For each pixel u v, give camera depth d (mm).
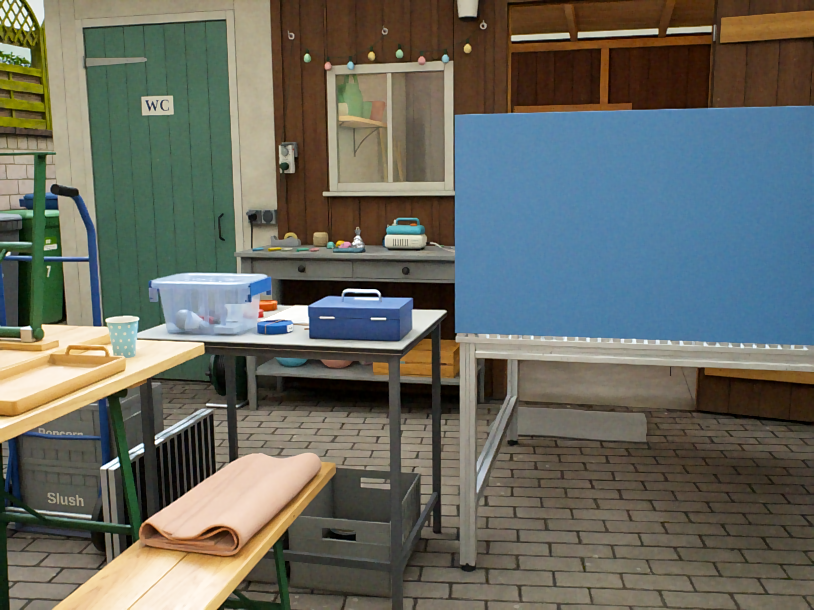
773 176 2078
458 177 2262
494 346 2329
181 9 4371
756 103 3711
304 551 2343
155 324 4706
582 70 6388
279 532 1679
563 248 2226
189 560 1528
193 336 2250
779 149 2065
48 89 7355
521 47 6417
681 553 2557
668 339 2199
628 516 2840
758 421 3884
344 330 2179
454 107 4121
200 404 4265
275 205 4417
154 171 4559
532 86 6495
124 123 4557
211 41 4364
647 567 2469
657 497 2996
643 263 2184
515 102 6545
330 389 4538
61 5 4531
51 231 6464
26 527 2772
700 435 3689
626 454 3452
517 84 6519
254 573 2399
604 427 3802
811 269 2091
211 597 1393
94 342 2005
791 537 2668
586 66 6376
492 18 4011
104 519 2375
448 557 2547
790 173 2067
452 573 2445
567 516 2839
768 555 2536
